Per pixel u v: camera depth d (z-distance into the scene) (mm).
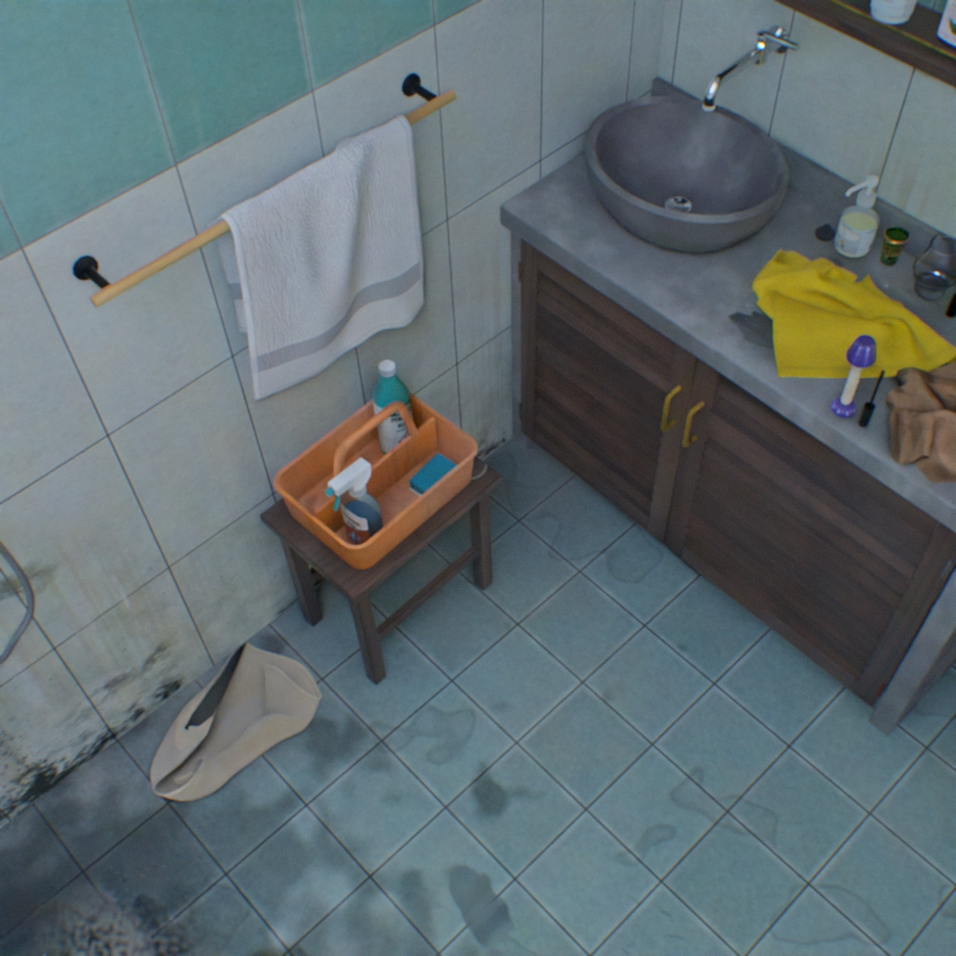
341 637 2539
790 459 2044
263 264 1751
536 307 2376
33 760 2238
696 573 2620
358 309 2016
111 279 1678
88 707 2264
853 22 1819
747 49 2158
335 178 1755
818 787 2311
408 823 2284
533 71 2082
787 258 2125
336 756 2372
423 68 1878
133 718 2400
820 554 2146
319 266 1829
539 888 2202
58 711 2202
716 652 2498
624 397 2321
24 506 1822
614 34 2189
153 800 2323
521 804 2302
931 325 2025
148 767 2366
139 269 1613
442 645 2522
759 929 2148
